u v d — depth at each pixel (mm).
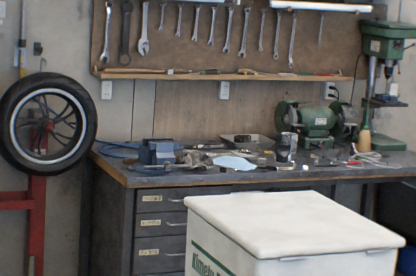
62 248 4236
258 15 4355
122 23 4084
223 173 3770
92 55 4061
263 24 4333
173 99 4297
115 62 4113
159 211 3686
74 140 3899
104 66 4095
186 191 3716
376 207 4938
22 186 4088
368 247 2251
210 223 2378
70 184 4181
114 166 3748
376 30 4451
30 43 3956
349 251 2234
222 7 4269
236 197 2566
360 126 4676
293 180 3908
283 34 4435
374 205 4929
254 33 4368
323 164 4071
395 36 4382
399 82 4813
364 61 4665
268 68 4443
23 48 3912
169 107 4298
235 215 2390
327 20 4519
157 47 4180
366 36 4575
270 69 4449
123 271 3699
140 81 4205
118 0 4052
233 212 2416
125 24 4053
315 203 2564
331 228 2337
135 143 4162
